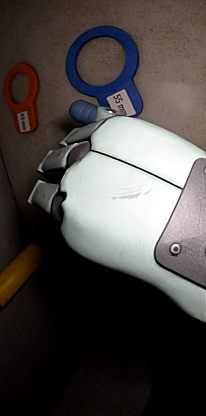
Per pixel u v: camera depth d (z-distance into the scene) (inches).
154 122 6.01
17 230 13.25
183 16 3.30
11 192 12.26
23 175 10.21
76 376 22.21
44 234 10.28
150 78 5.15
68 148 2.62
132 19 3.95
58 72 6.09
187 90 4.90
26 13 4.51
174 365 25.45
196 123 5.41
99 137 2.22
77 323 24.23
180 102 5.24
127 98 5.67
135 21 3.98
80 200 1.99
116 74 5.47
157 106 5.64
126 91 5.54
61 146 3.73
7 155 9.90
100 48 5.02
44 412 16.01
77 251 2.22
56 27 4.82
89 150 2.26
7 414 9.85
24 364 13.75
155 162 1.97
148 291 36.57
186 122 5.54
